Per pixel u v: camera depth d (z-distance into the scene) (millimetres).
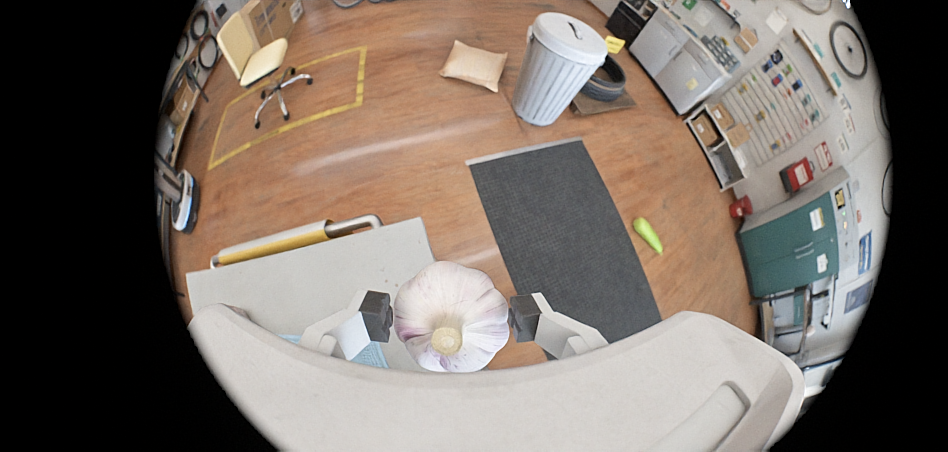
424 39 1725
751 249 1627
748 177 1932
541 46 1058
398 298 85
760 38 1246
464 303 86
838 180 555
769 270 1359
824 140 799
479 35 1944
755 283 1524
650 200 1647
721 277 1562
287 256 206
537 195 1374
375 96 1339
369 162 1147
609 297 1209
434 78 1549
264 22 726
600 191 1527
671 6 2161
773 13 906
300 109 1099
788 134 1262
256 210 727
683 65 2060
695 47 1825
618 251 1365
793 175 1245
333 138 1122
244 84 573
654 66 2433
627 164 1731
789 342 871
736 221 2025
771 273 1326
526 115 1546
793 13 634
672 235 1570
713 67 1721
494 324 89
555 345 75
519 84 1412
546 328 79
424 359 71
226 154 676
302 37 1354
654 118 2193
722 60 1755
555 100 1351
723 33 1683
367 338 60
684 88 2158
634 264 1356
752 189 1893
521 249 1203
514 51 1959
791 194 1277
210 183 510
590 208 1443
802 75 885
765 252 1441
